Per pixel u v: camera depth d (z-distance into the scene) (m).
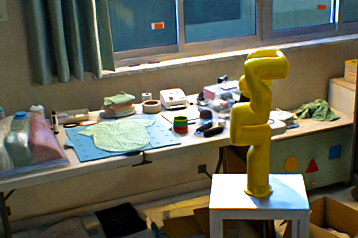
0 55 2.942
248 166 2.278
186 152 2.537
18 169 2.315
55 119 2.709
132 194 3.515
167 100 2.996
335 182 3.578
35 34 2.816
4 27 2.905
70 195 3.355
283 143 3.319
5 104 3.034
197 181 3.658
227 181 2.430
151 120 2.837
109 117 2.925
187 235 2.709
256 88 2.050
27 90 3.055
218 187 2.380
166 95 3.036
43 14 2.898
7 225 2.449
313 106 3.541
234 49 3.538
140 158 2.461
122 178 3.452
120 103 2.897
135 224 2.664
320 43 3.653
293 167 3.402
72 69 3.044
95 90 3.203
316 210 3.009
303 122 3.491
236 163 3.196
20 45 2.965
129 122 2.819
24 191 3.236
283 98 3.716
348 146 3.522
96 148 2.526
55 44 2.891
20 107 3.071
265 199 2.261
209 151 3.629
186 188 3.642
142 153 2.474
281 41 3.650
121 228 2.639
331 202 2.988
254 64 2.055
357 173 3.382
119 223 2.686
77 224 2.703
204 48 3.466
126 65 3.299
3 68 2.969
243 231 3.179
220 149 3.274
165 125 2.757
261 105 2.094
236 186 2.381
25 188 3.233
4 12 2.880
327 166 3.509
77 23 2.860
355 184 3.312
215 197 2.297
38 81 2.930
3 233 3.260
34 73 2.949
